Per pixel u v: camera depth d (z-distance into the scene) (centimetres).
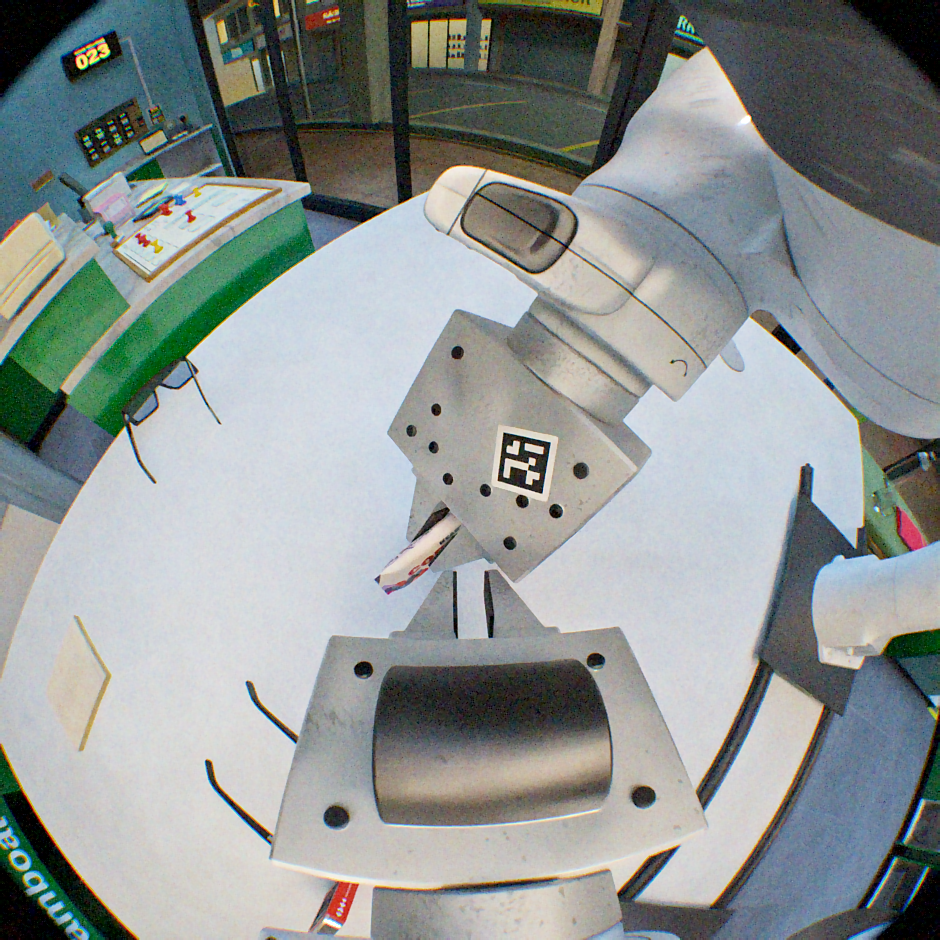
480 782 5.3
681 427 45.6
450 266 55.5
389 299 51.3
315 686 8.4
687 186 6.8
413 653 9.9
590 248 8.2
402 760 5.4
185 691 27.9
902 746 64.5
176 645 29.9
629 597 36.3
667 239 7.6
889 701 81.0
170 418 41.2
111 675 26.2
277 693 29.8
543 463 13.1
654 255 7.8
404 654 9.9
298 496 38.4
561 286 9.0
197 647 30.3
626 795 5.5
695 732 30.0
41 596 27.2
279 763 26.5
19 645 22.2
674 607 36.0
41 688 21.0
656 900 19.3
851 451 49.0
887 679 87.0
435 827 5.1
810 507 39.6
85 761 18.9
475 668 8.0
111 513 34.7
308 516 37.6
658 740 6.7
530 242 8.4
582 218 7.7
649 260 7.9
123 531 34.1
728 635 34.7
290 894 18.4
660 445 44.1
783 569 38.2
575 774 5.3
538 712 6.3
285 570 35.0
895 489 83.3
